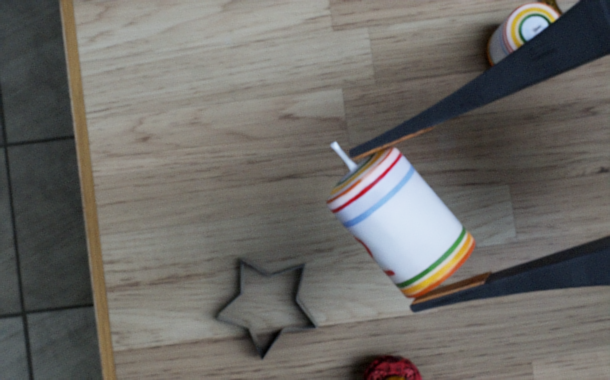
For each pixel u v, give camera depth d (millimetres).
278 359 586
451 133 591
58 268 1502
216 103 593
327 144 591
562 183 590
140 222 590
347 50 594
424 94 592
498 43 557
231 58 594
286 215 590
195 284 588
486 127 592
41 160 1510
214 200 590
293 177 591
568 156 591
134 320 588
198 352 587
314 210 590
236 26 595
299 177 591
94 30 595
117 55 594
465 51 593
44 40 1518
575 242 588
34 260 1503
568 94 592
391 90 593
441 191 590
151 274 589
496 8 594
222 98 593
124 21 595
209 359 586
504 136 591
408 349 586
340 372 586
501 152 591
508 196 590
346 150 591
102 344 586
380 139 345
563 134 591
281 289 588
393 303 587
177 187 591
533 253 588
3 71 1516
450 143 591
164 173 591
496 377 585
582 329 586
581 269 319
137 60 594
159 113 593
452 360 586
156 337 587
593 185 590
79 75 593
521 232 589
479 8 595
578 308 587
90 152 592
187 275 588
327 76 593
